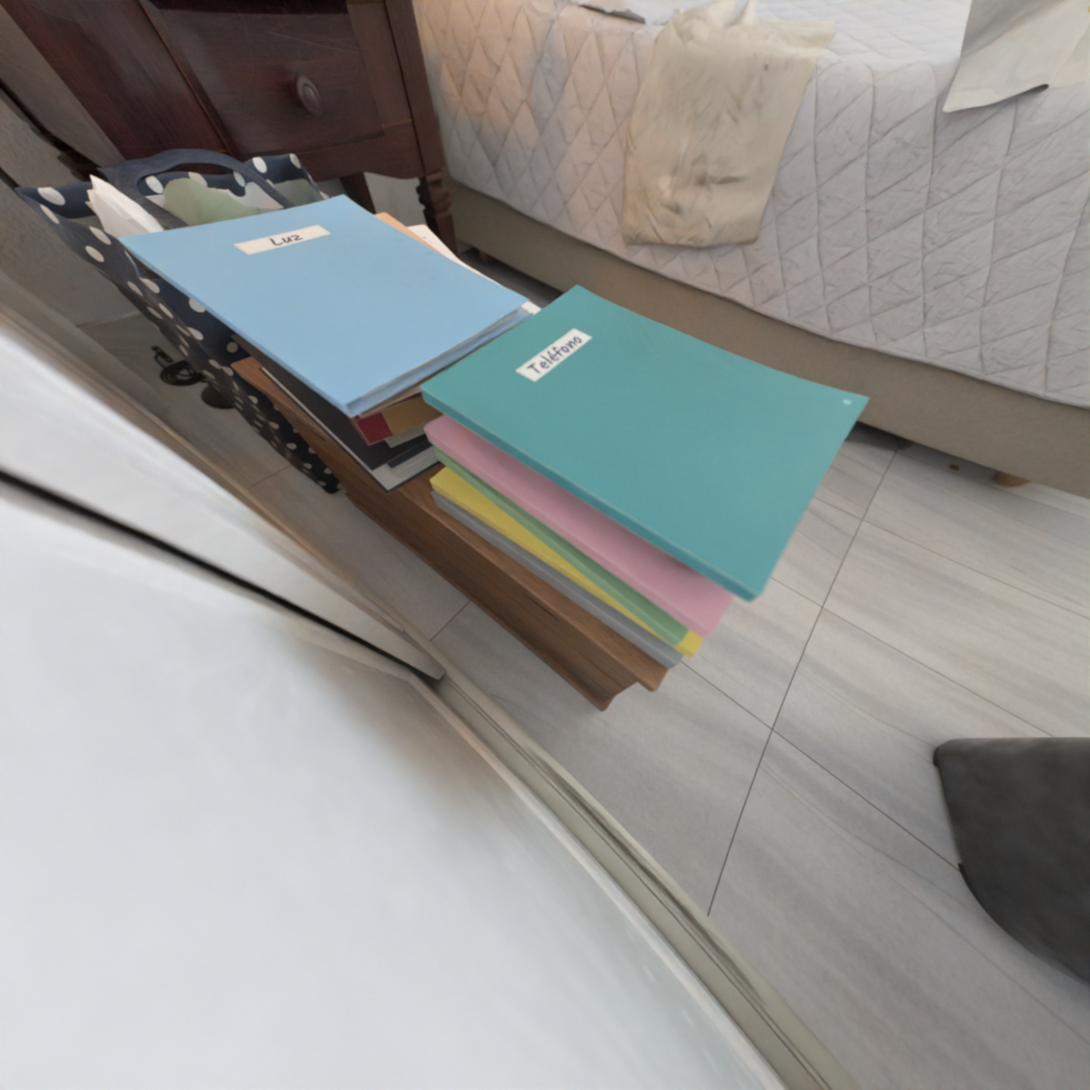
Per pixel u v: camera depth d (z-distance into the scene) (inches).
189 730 4.59
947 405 33.42
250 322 13.69
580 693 25.20
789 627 28.90
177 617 6.82
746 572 9.13
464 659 26.28
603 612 13.67
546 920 8.18
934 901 21.63
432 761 10.69
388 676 16.41
